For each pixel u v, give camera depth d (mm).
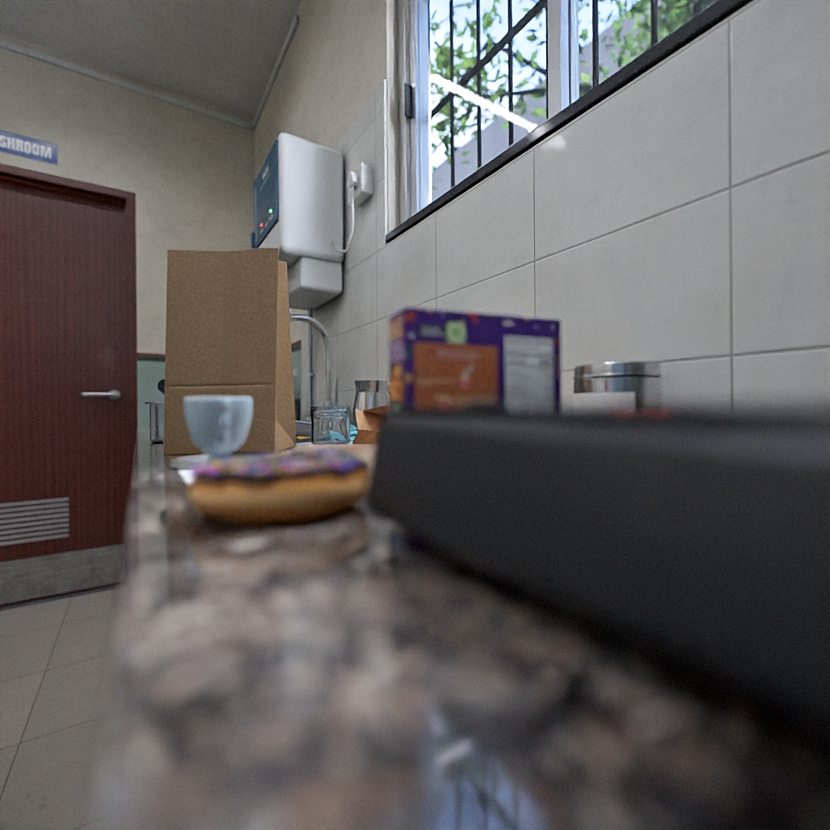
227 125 2503
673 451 91
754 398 489
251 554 181
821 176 440
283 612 129
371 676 98
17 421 2059
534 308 760
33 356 2092
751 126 490
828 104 435
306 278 1380
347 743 78
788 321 463
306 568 164
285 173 1326
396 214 1229
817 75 442
